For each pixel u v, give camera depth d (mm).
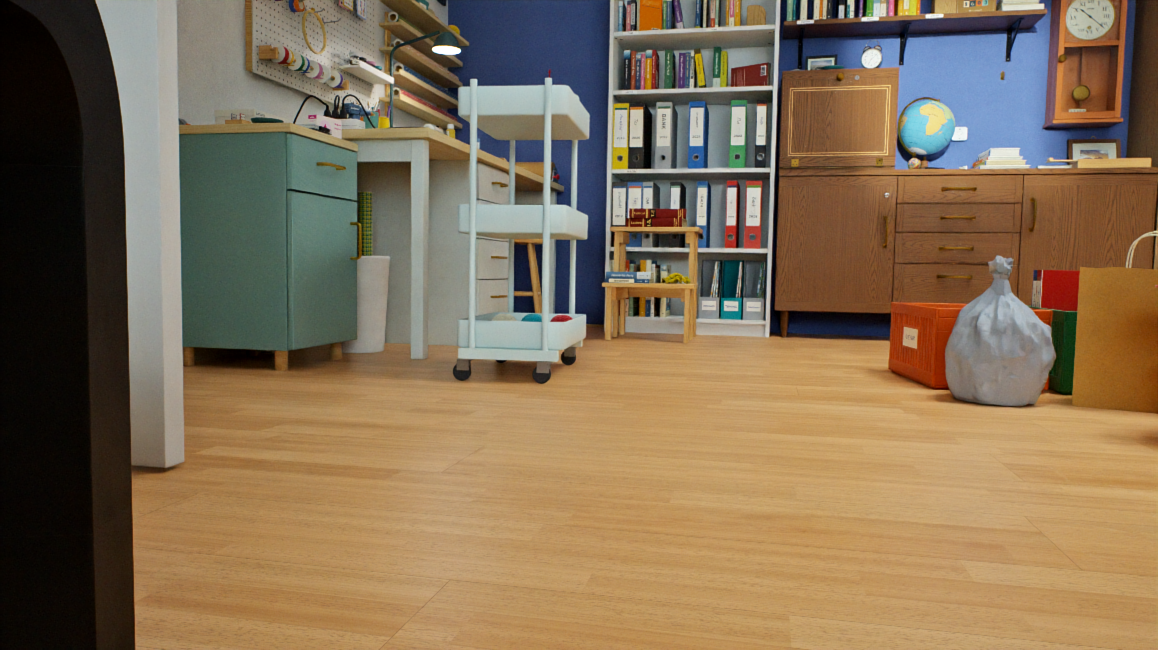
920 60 3940
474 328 2172
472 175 2140
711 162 4170
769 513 1029
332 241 2488
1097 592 789
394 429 1519
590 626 694
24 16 327
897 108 3685
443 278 3164
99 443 391
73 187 373
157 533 913
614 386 2133
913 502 1091
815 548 901
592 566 834
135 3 1133
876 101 3702
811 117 3767
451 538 913
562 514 1010
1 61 351
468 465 1252
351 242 2602
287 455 1297
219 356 2632
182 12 2436
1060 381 2115
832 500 1093
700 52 3952
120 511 417
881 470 1266
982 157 3740
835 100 3740
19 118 365
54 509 381
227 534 914
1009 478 1230
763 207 4128
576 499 1077
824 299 3744
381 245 3211
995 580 815
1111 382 1896
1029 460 1353
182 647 643
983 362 1910
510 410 1744
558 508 1035
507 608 728
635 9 3996
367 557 849
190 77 2478
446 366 2501
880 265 3682
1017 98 3859
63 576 384
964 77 3903
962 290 3615
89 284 379
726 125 4142
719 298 3944
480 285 3159
